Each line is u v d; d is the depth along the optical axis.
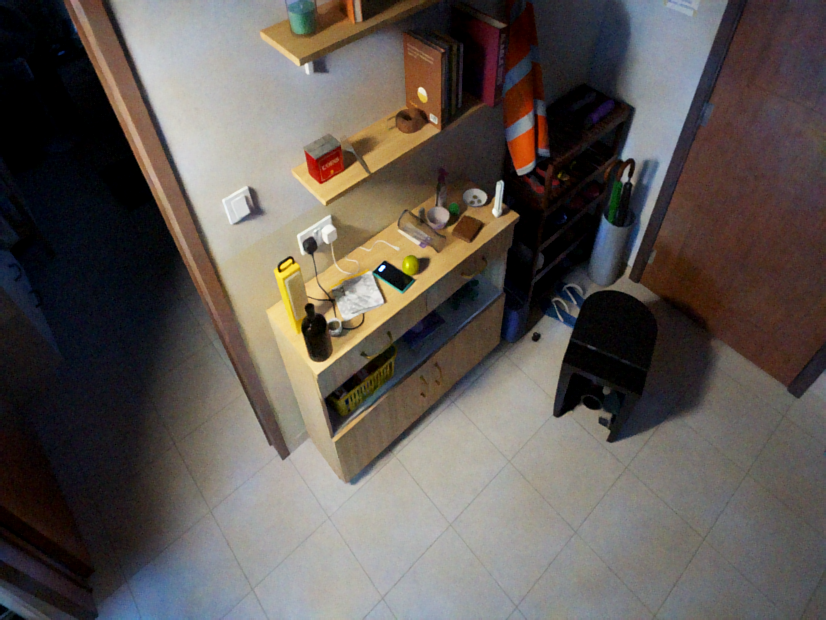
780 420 2.583
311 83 1.580
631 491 2.390
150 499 2.420
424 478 2.449
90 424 2.660
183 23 1.249
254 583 2.196
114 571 2.237
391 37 1.703
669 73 2.399
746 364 2.780
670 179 2.634
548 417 2.622
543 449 2.521
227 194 1.570
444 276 2.011
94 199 3.732
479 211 2.215
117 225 3.560
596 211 2.999
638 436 2.550
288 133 1.612
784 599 2.114
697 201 2.583
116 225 3.560
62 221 3.599
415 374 2.307
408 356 2.330
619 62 2.565
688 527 2.290
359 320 1.880
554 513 2.339
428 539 2.285
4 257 2.850
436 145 2.140
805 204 2.207
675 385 2.714
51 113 4.261
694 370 2.766
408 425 2.532
